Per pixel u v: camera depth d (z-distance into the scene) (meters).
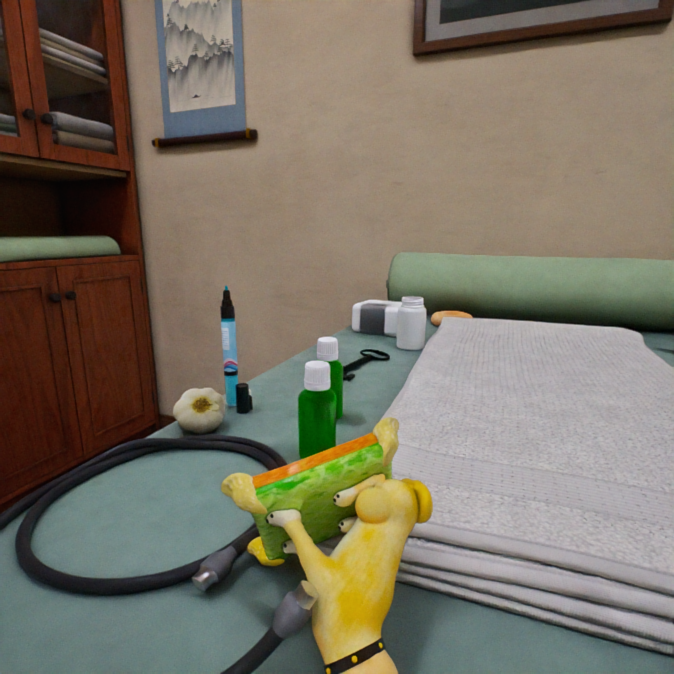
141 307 1.791
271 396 0.525
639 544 0.245
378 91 1.301
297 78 1.385
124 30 1.590
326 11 1.306
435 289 0.980
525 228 1.232
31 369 1.394
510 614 0.225
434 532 0.253
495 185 1.237
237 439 0.401
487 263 0.956
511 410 0.435
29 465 1.416
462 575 0.237
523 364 0.590
